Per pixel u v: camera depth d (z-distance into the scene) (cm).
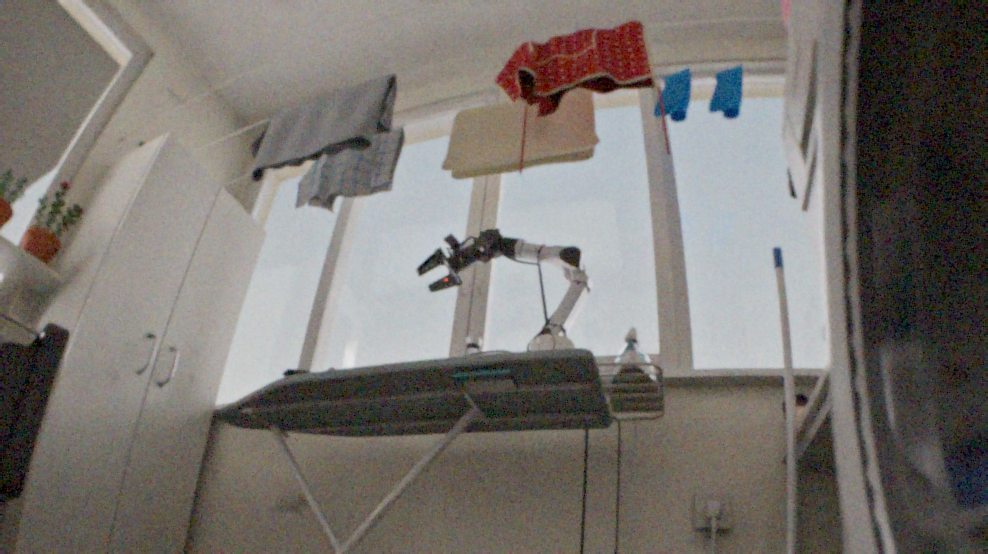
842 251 26.4
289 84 207.0
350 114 140.5
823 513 118.1
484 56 192.2
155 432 158.2
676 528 128.9
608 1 160.6
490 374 107.0
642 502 133.2
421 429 145.5
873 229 24.2
